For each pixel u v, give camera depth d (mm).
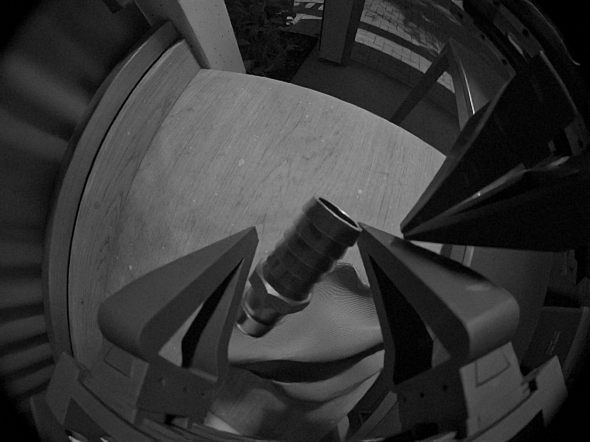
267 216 237
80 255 175
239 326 96
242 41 706
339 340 155
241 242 82
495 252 186
